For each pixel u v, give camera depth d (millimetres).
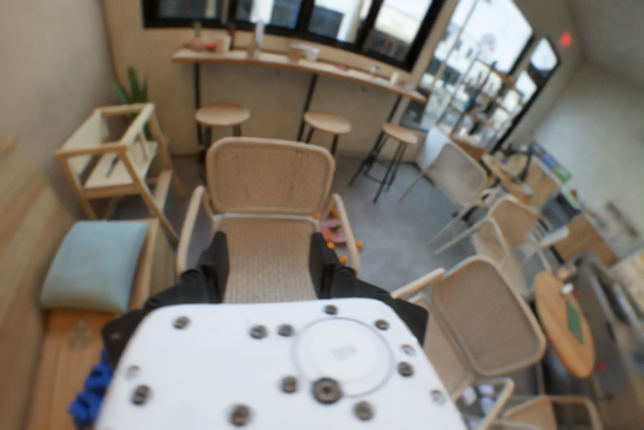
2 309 220
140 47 874
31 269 333
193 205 624
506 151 1795
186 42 1003
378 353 58
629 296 1628
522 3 1180
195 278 88
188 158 1660
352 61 1552
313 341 59
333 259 116
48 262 408
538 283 804
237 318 63
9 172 266
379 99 1939
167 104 1274
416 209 2150
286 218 989
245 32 1129
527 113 2749
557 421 812
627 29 865
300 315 70
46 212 415
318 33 1350
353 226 1721
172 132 1465
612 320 783
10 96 276
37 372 264
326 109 1865
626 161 1754
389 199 2112
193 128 1528
